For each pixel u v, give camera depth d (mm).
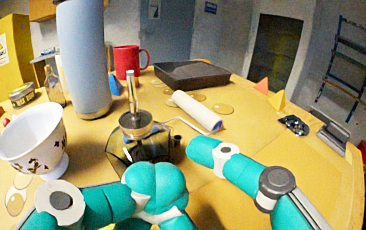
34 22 805
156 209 51
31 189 80
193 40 2298
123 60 349
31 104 225
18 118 91
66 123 194
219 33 2504
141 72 452
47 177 99
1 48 443
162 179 52
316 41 1090
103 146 169
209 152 77
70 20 117
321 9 832
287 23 1362
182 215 55
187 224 53
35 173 73
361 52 560
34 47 965
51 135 88
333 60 997
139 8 1550
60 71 256
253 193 50
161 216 53
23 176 86
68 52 139
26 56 829
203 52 2552
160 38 1973
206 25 2259
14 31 505
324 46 1050
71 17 115
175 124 228
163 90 338
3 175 65
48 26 972
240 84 436
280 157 154
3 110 165
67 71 154
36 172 74
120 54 339
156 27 1842
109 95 227
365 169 524
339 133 175
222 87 391
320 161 140
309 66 1277
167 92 330
